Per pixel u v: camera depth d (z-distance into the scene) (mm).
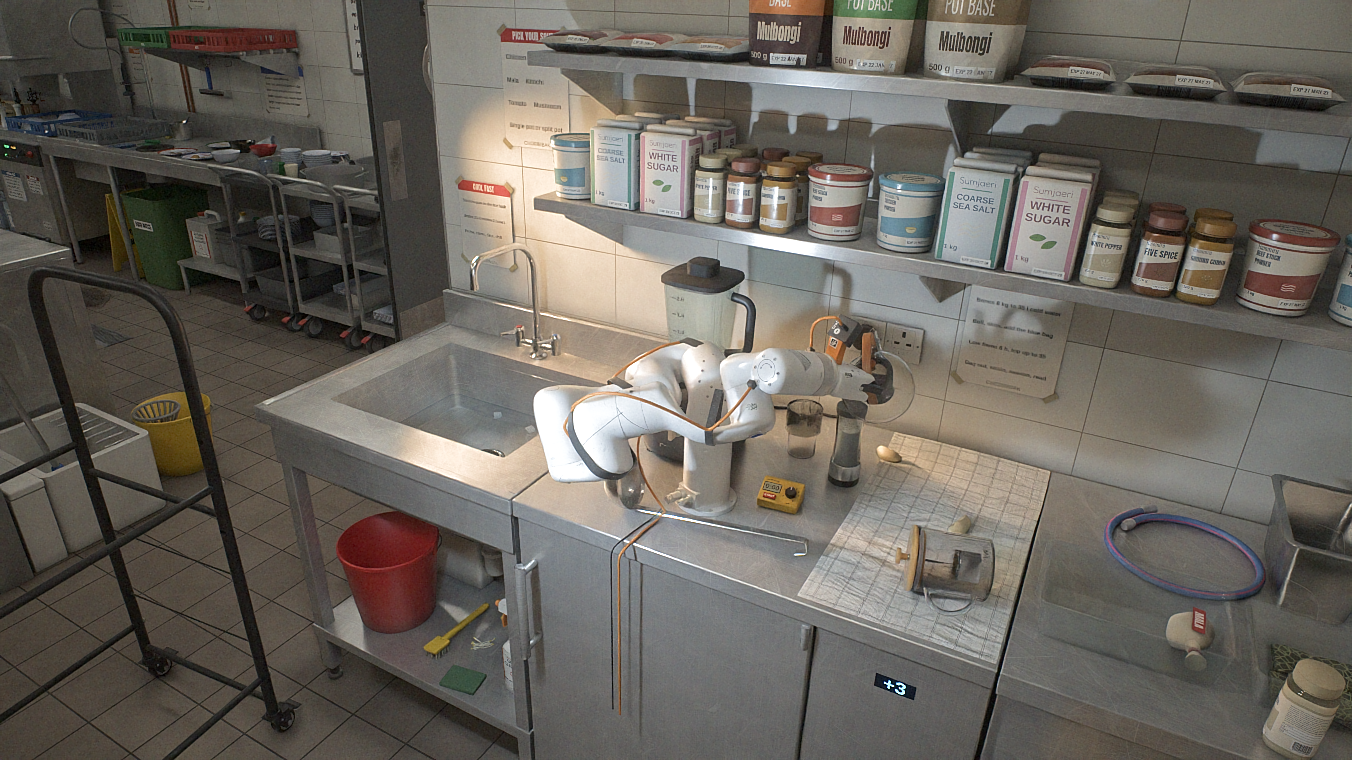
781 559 1529
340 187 4034
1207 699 1235
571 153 1863
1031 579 1492
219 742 2187
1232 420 1645
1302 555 1361
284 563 2885
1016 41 1458
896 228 1574
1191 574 1514
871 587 1461
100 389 3363
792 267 1988
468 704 2089
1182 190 1545
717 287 1667
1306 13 1361
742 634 1526
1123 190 1538
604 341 2294
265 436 3691
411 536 2437
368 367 2258
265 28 5096
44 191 5636
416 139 3805
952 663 1317
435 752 2188
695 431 1358
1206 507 1729
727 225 1743
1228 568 1532
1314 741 1104
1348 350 1274
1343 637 1363
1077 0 1515
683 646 1612
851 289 1937
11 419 3087
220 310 5092
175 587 2748
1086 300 1437
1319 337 1287
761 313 2074
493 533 1785
